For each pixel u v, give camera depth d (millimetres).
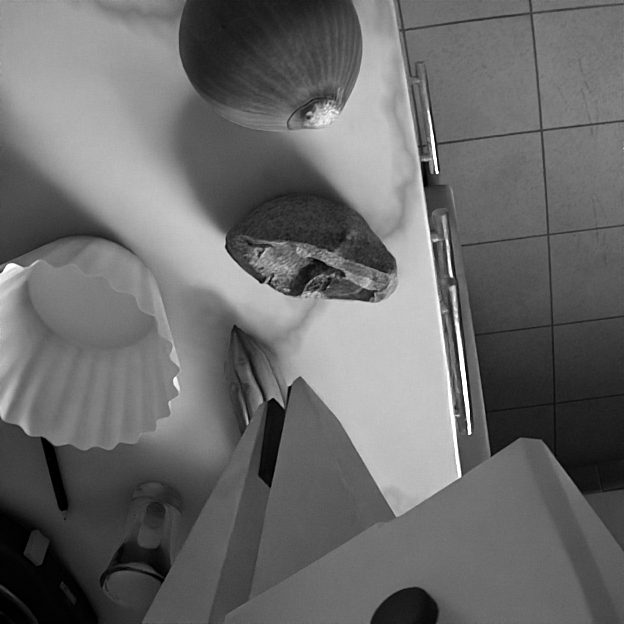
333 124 382
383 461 509
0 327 430
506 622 59
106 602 622
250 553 141
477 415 915
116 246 420
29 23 358
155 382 434
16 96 380
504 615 60
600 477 1732
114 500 547
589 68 1263
